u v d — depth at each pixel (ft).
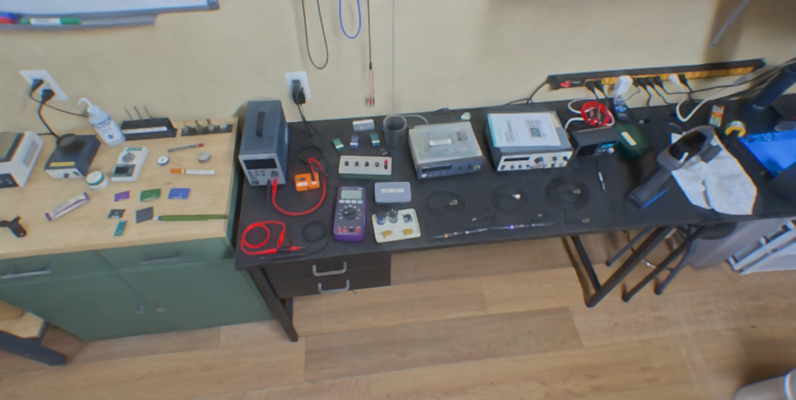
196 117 4.972
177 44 4.209
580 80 5.070
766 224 5.763
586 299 6.561
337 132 5.023
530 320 6.355
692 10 4.614
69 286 4.644
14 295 4.646
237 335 6.193
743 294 6.631
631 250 6.440
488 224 4.252
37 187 4.336
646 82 5.137
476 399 5.702
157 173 4.454
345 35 4.166
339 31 4.304
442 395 5.728
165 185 4.360
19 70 4.228
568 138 4.979
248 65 4.496
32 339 5.534
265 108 4.538
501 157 4.422
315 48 4.426
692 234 5.041
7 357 6.021
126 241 3.979
